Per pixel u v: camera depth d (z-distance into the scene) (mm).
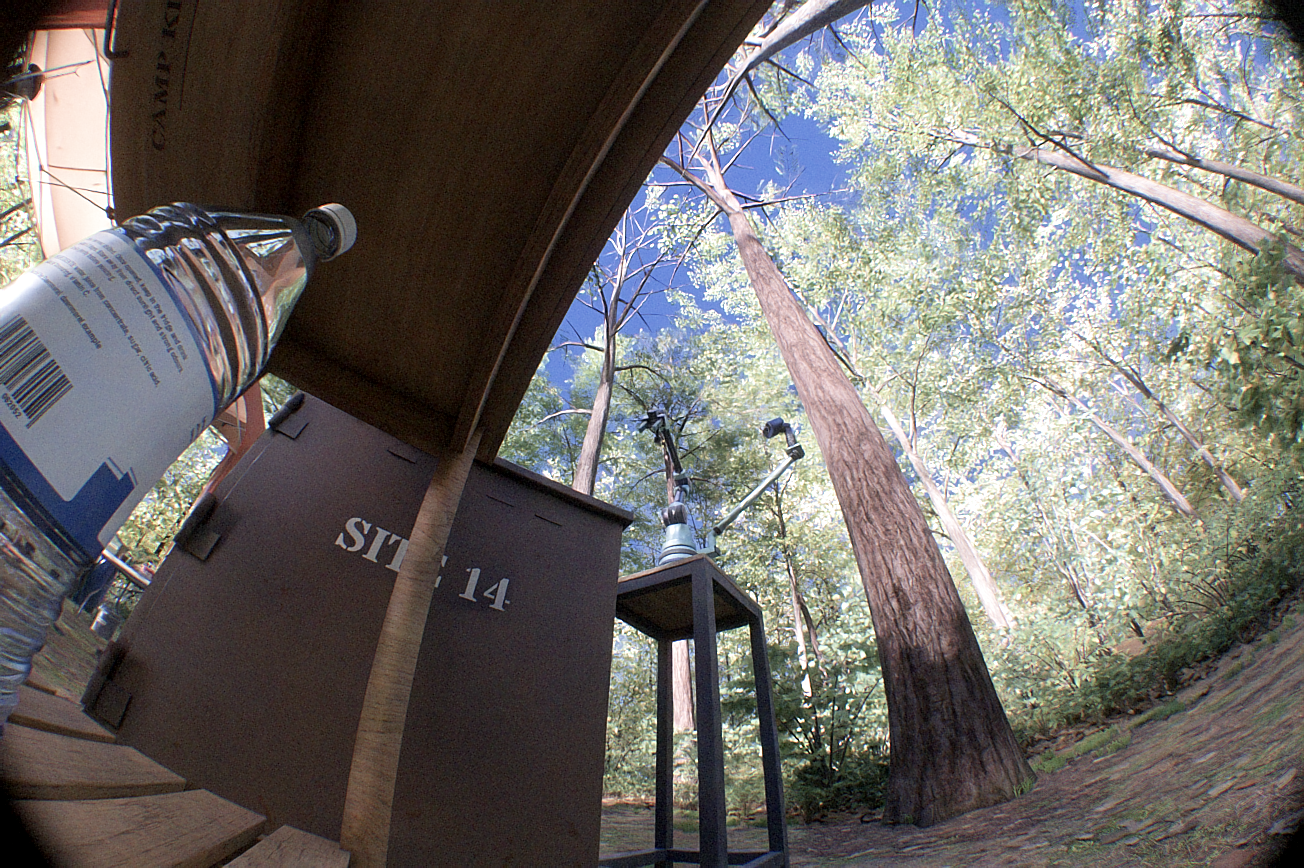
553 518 738
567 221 304
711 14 203
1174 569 3661
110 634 1369
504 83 236
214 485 1909
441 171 280
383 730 233
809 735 4102
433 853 284
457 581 554
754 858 663
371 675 254
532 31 209
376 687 251
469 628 517
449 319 381
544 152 278
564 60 227
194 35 122
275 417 492
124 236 50
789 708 2634
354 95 220
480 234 323
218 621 297
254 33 150
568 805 413
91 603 1456
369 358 408
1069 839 353
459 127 256
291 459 488
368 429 613
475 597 555
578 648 595
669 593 1108
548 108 253
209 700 238
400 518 559
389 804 197
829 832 1382
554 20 204
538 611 601
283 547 411
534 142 271
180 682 223
